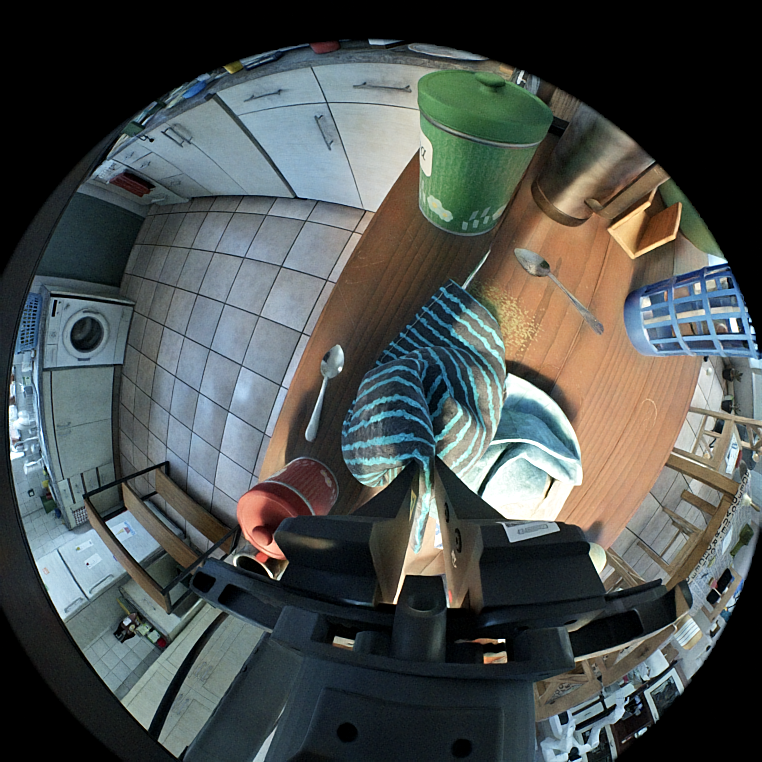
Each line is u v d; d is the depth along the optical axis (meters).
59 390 0.923
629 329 0.172
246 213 0.998
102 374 1.315
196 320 1.255
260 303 1.154
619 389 0.203
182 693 0.750
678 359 0.157
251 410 1.340
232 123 0.293
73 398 1.089
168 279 1.209
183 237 1.096
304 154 0.508
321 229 0.980
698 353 0.090
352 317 0.252
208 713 0.726
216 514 1.663
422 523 0.131
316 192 0.777
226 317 1.212
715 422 0.623
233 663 1.168
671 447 0.192
